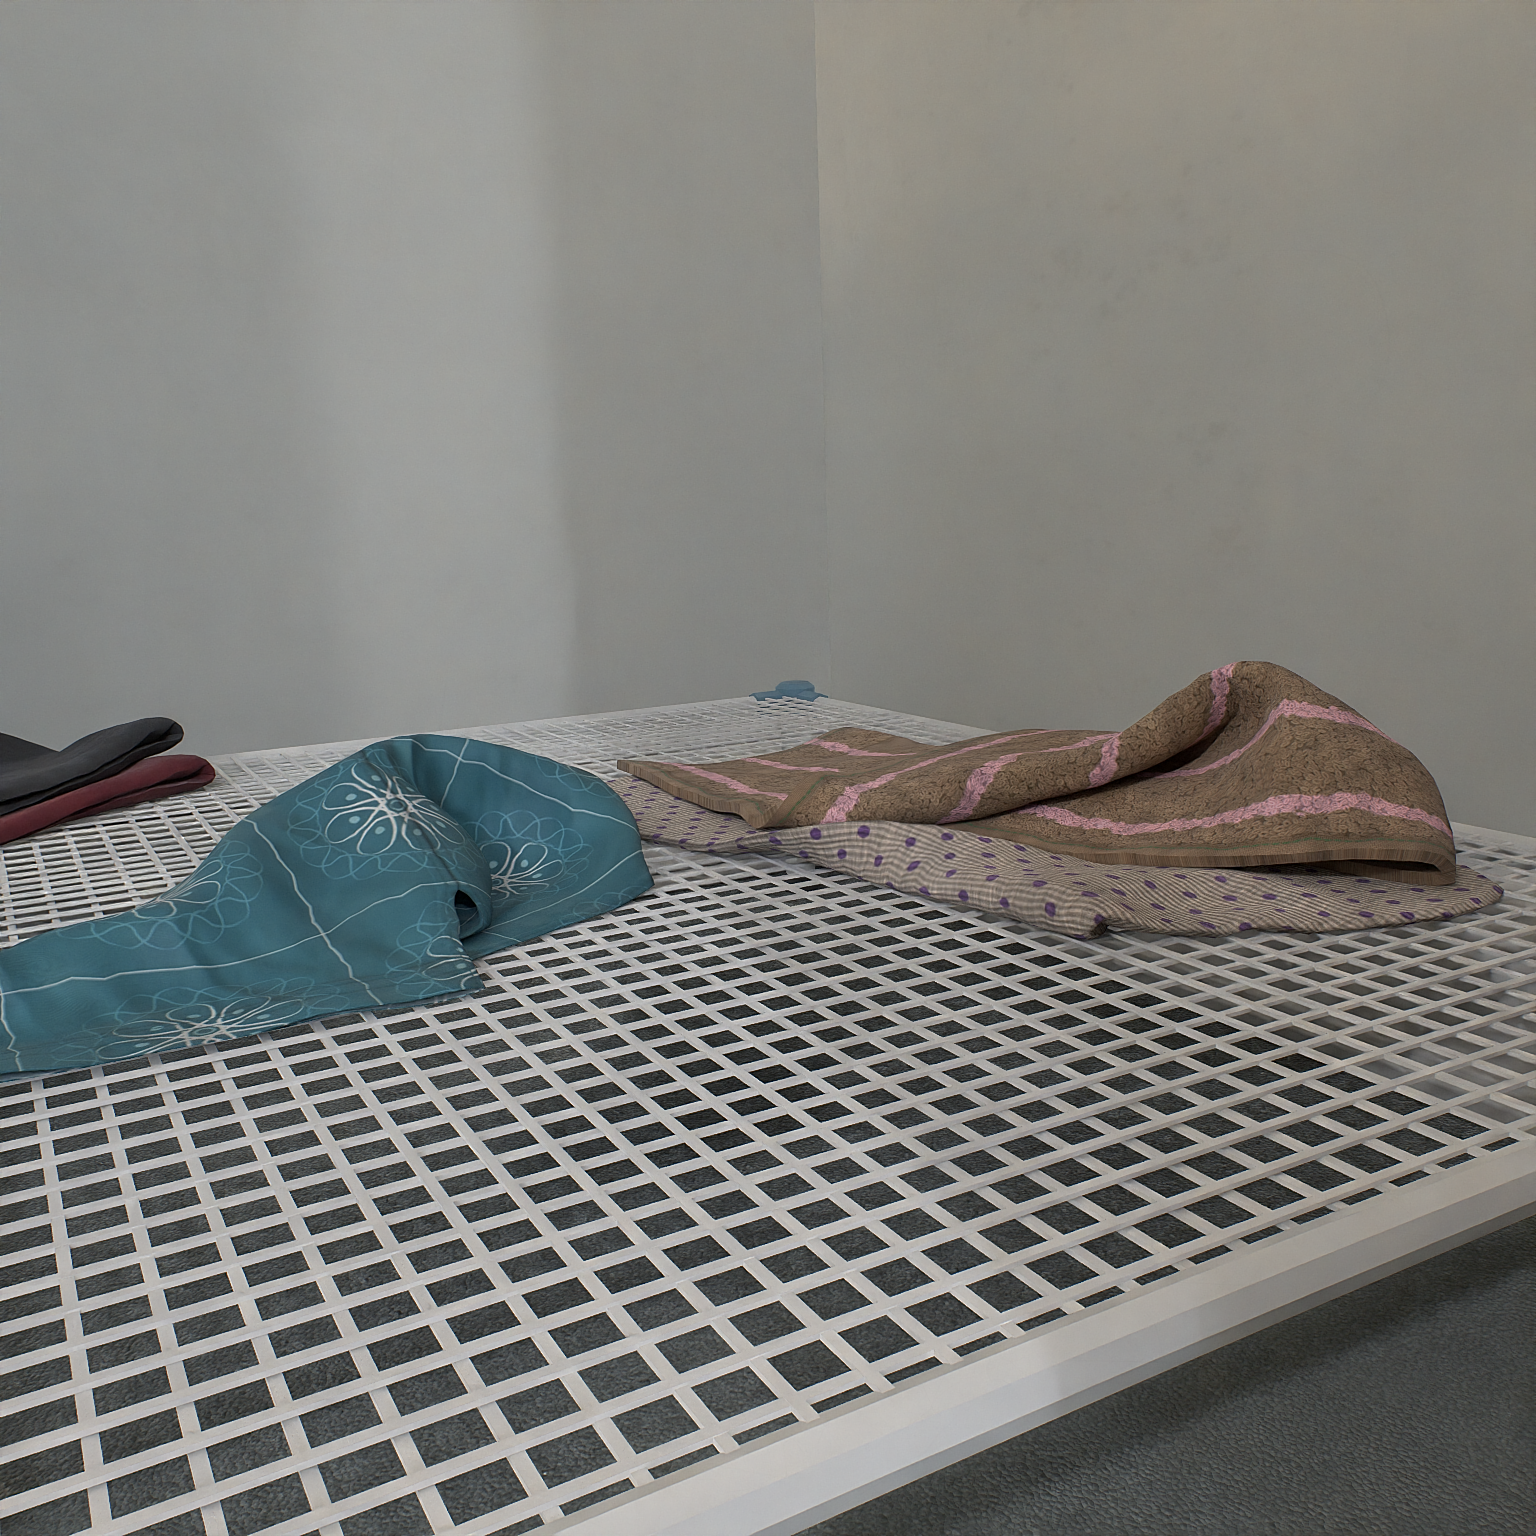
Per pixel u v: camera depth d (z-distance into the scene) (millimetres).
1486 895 410
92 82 721
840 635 970
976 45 777
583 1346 432
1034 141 746
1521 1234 480
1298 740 445
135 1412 200
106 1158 571
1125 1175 256
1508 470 544
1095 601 747
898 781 504
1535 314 528
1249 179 631
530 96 828
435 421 828
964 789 491
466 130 813
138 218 740
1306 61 600
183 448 765
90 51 719
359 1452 389
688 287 893
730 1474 182
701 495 918
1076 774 483
